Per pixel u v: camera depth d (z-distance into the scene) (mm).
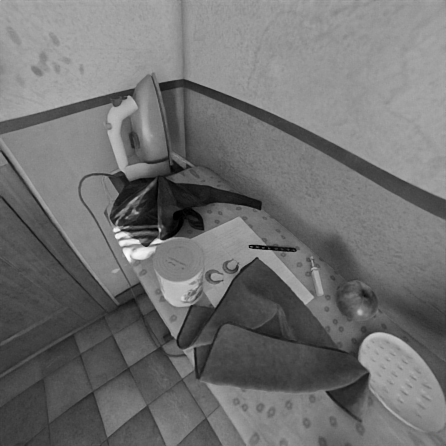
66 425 831
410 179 275
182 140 766
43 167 525
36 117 446
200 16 443
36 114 443
